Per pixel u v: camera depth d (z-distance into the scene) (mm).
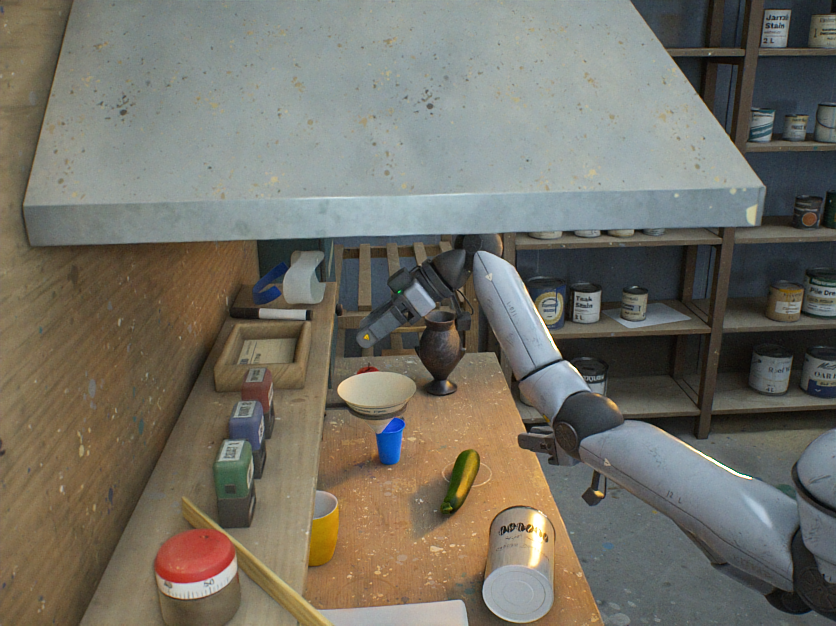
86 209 536
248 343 1123
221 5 639
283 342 1125
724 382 3739
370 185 553
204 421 927
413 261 3546
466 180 559
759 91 3391
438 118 587
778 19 3009
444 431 1778
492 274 1141
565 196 557
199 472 819
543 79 611
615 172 568
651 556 2740
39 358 556
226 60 608
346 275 3546
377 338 1189
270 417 915
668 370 3835
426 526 1437
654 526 2906
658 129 590
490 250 1159
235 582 611
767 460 3340
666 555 2744
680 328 3329
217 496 714
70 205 534
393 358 2179
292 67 607
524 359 1109
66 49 608
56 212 535
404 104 593
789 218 3523
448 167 564
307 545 703
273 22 632
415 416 1849
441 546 1380
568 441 1051
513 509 1300
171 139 567
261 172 555
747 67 2957
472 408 1885
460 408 1886
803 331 3814
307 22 633
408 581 1293
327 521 1294
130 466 752
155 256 865
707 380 3413
